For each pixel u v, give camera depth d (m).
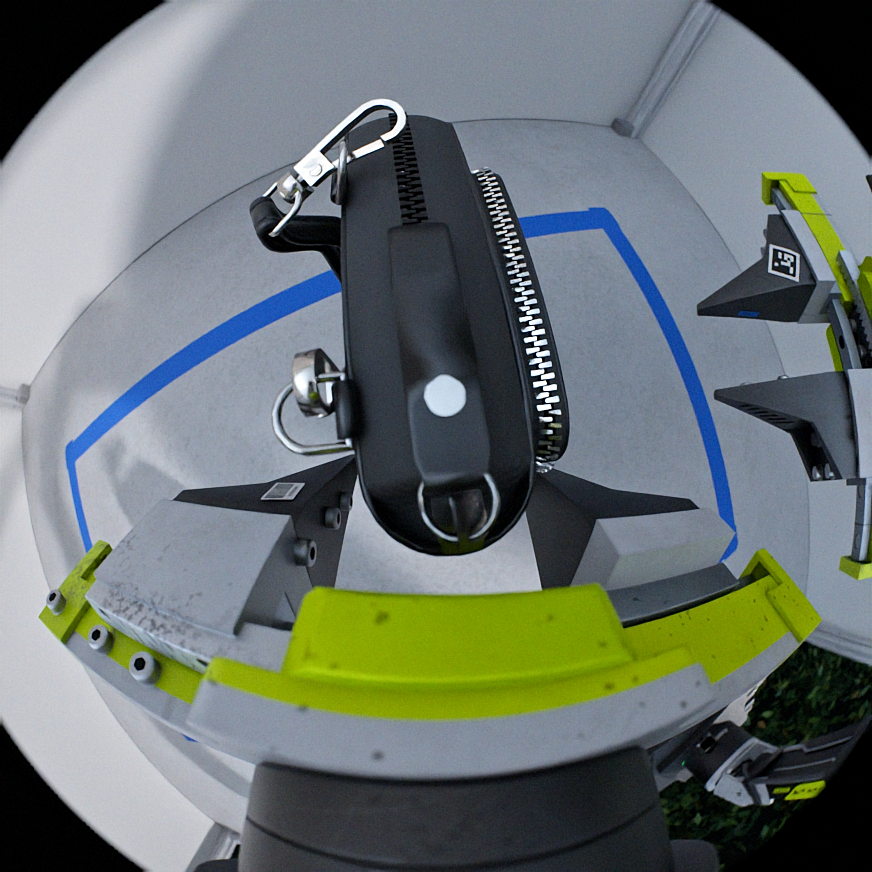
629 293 0.272
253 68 0.110
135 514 0.235
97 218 0.149
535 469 0.054
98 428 0.238
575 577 0.065
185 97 0.097
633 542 0.052
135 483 0.237
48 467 0.227
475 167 0.278
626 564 0.050
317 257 0.261
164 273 0.255
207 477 0.242
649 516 0.059
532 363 0.070
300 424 0.250
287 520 0.056
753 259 0.256
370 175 0.054
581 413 0.259
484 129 0.286
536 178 0.280
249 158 0.230
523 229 0.272
